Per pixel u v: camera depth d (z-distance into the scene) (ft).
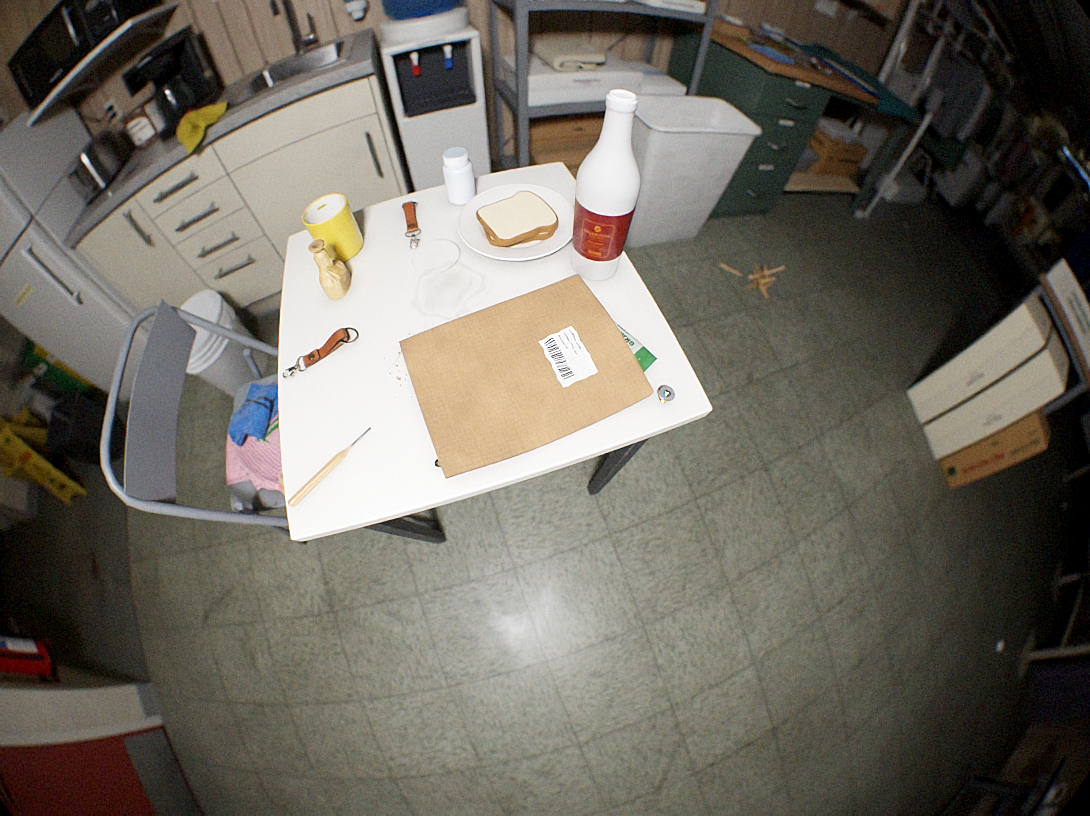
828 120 5.024
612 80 3.714
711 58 3.616
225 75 2.625
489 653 3.161
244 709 2.606
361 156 3.229
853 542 3.472
